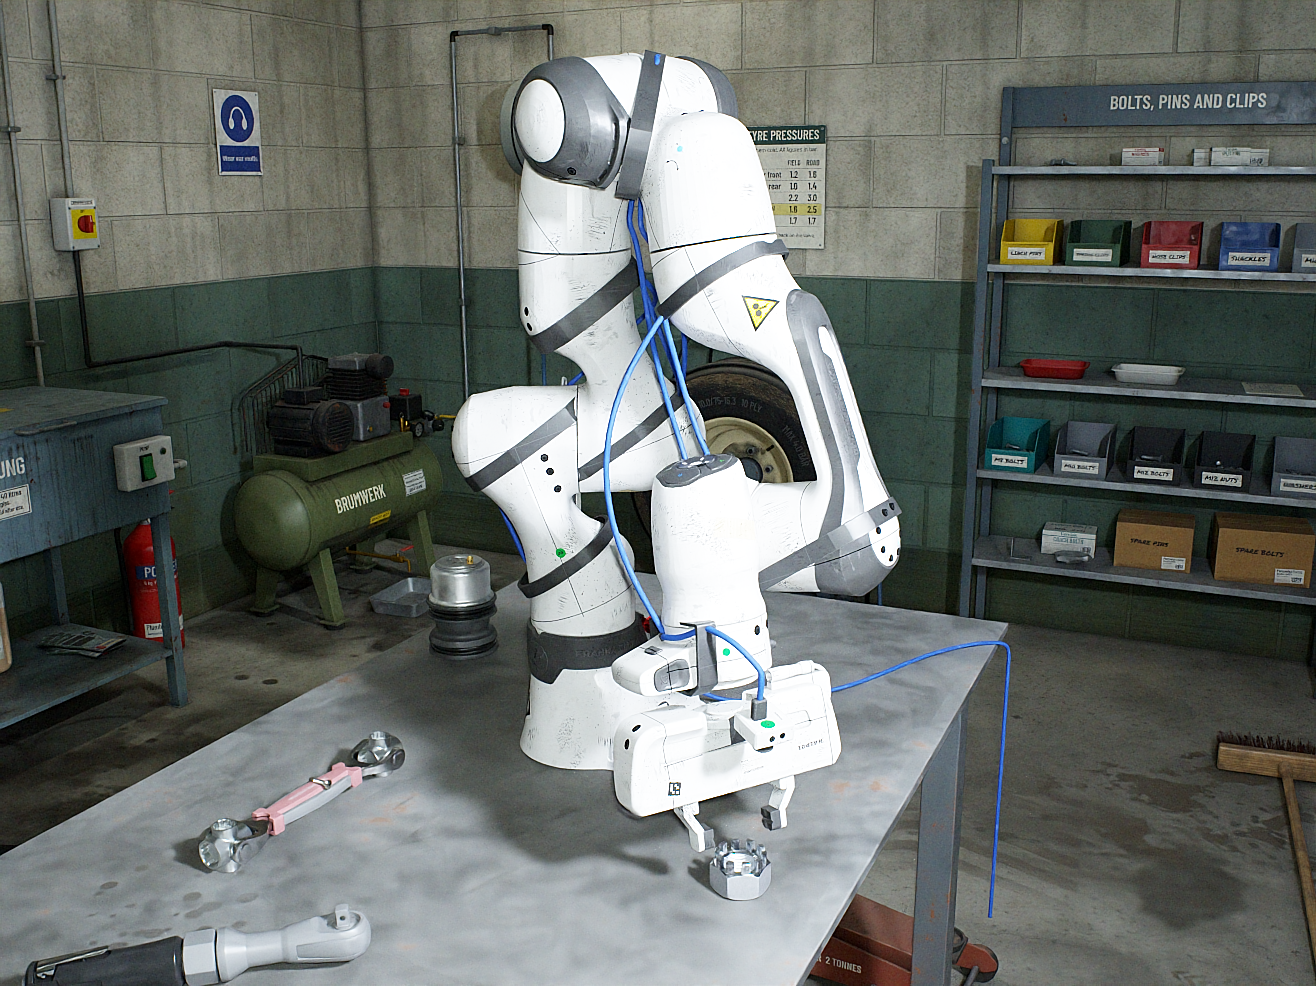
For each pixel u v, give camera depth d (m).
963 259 3.950
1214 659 3.803
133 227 3.851
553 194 1.146
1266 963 2.301
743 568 1.002
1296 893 2.530
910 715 1.409
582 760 1.279
